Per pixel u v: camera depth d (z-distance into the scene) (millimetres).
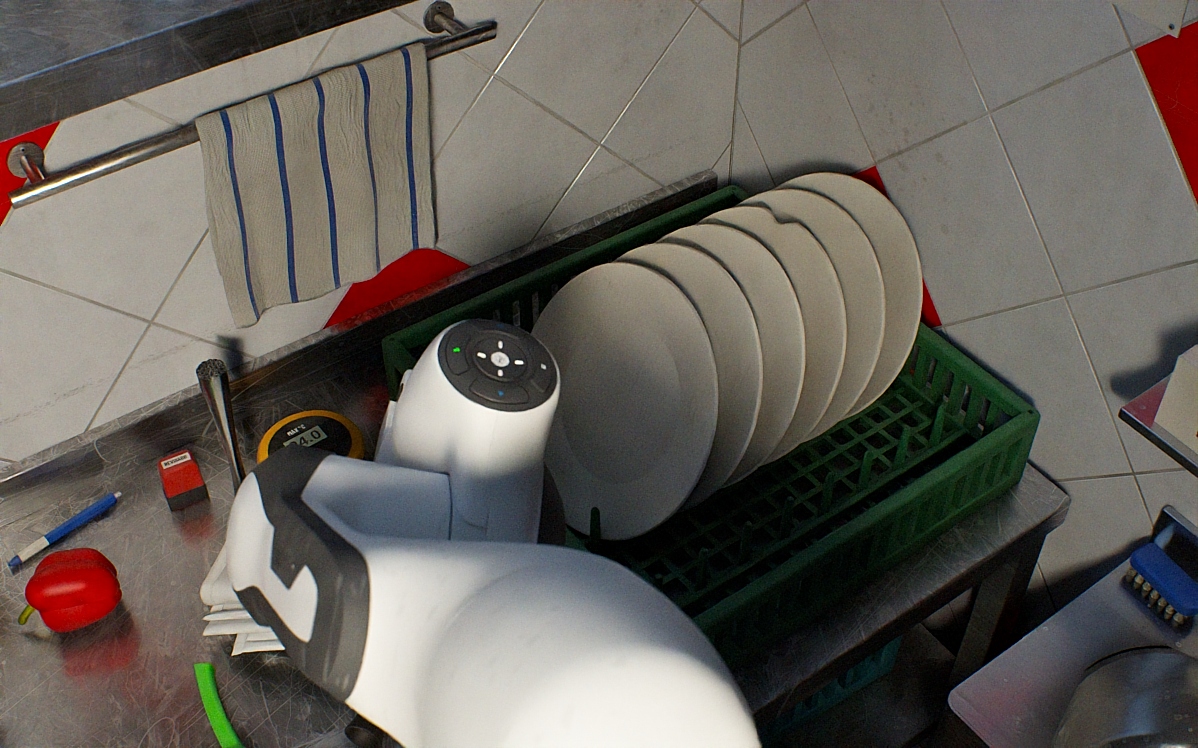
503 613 447
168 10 872
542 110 1501
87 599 1215
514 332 745
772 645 1236
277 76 1270
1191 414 1065
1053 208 1296
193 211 1300
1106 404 1337
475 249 1563
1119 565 1319
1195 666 1243
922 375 1450
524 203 1567
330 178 1289
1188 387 1058
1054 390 1395
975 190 1381
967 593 1669
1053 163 1272
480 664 429
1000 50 1272
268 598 625
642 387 1283
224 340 1416
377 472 708
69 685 1199
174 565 1309
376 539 562
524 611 440
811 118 1568
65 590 1202
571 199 1610
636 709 387
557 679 395
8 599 1273
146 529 1344
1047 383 1400
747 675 1216
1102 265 1269
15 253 1204
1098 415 1352
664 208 1685
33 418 1320
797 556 1192
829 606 1265
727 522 1334
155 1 883
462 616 469
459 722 422
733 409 1255
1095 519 1414
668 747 385
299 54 1271
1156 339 1245
